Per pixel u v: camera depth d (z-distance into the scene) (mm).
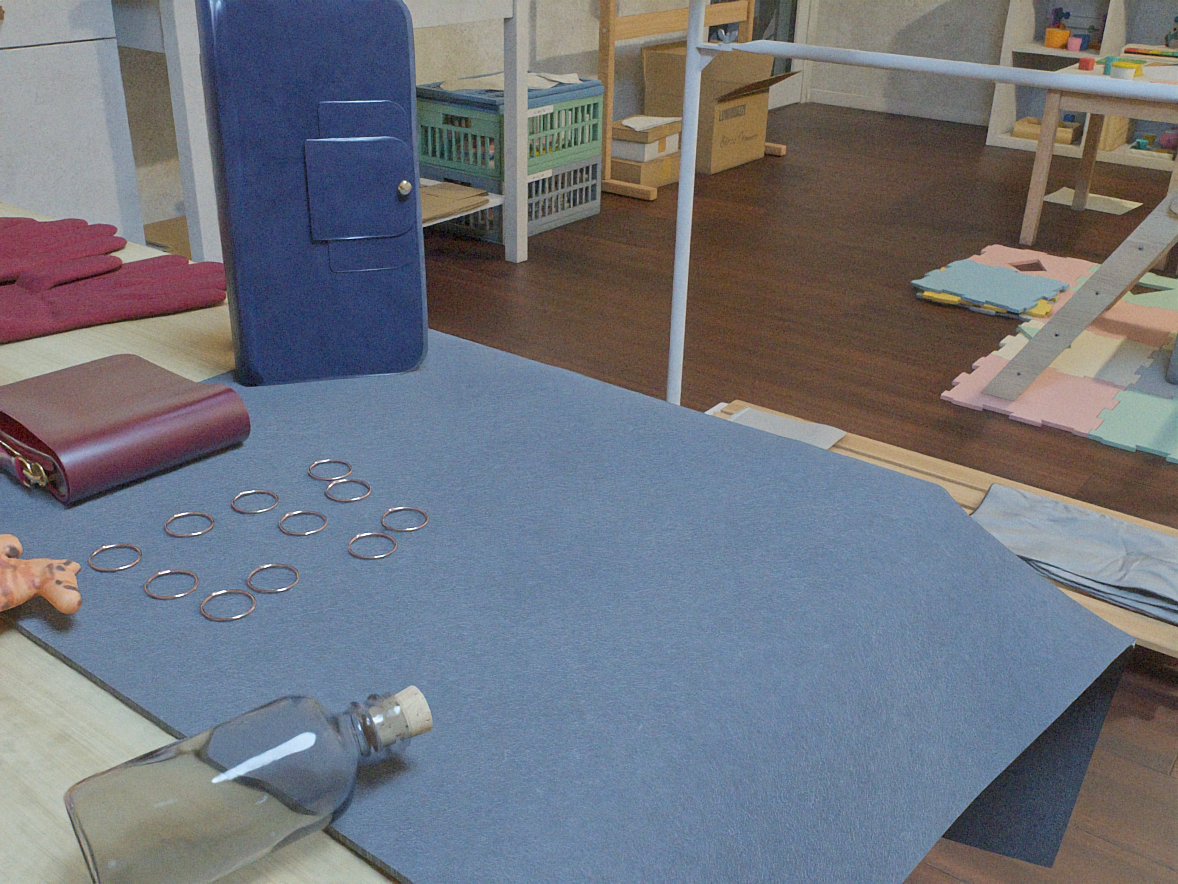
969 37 5160
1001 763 488
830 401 2452
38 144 2194
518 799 359
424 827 348
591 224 3631
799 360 2655
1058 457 2239
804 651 442
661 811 368
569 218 3630
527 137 3358
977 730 489
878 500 534
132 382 592
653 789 372
